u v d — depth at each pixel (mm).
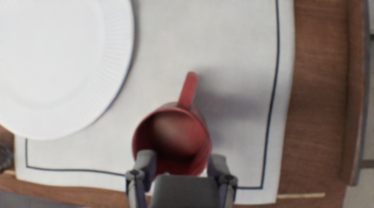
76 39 370
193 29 370
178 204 85
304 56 366
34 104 377
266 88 372
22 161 396
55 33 370
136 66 377
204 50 371
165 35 372
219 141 380
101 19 361
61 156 392
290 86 370
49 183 397
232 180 165
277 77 370
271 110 374
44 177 397
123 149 387
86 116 365
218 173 176
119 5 352
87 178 393
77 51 371
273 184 382
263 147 378
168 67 375
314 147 376
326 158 376
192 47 372
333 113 371
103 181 392
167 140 379
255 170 381
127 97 381
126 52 355
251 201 385
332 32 361
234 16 366
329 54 364
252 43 368
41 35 371
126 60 354
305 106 372
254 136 377
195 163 334
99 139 387
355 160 331
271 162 379
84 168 392
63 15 367
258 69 370
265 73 370
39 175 397
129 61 355
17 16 370
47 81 376
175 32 371
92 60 370
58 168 394
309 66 367
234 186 165
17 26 372
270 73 370
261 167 380
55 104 375
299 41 365
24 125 372
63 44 371
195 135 377
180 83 376
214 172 177
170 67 375
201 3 366
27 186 401
